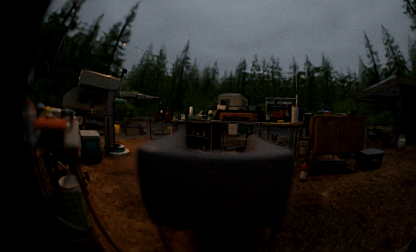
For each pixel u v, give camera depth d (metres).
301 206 0.899
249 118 1.937
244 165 0.452
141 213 0.567
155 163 0.385
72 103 1.734
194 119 2.189
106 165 1.010
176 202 0.378
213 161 0.434
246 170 0.450
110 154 1.378
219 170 0.431
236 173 0.441
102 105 3.234
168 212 0.363
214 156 0.442
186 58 20.325
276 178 0.467
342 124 1.431
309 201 0.956
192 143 2.330
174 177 0.392
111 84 3.018
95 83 2.474
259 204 0.441
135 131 3.482
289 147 2.722
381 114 8.961
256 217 0.434
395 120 3.392
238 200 0.426
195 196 0.397
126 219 0.416
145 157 0.380
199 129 2.495
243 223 0.422
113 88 3.511
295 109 1.744
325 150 1.476
